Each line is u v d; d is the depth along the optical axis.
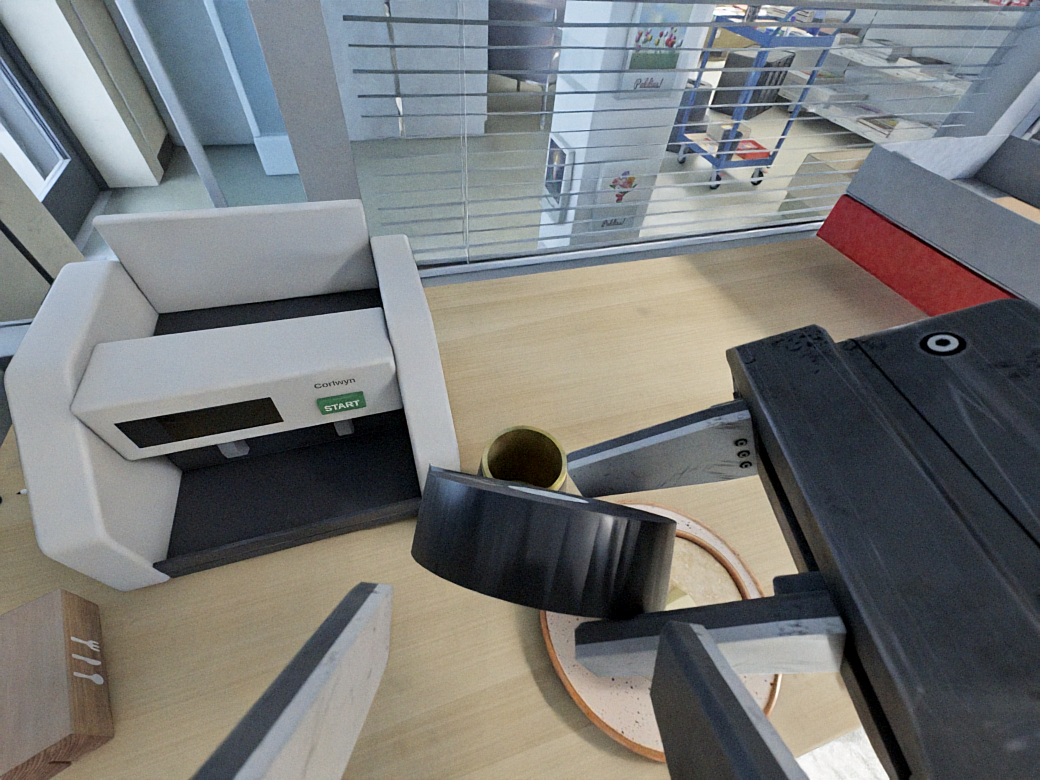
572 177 1.005
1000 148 0.649
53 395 0.282
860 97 3.939
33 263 1.376
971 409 0.097
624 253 0.799
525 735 0.308
